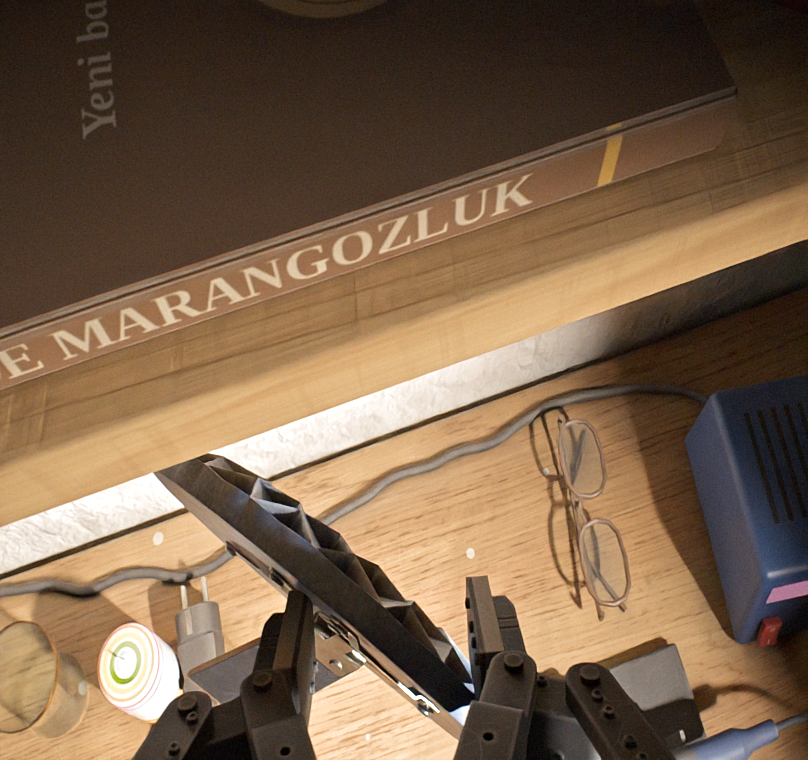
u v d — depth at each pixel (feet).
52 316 0.511
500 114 0.554
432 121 0.555
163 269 0.519
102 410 0.540
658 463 2.161
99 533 2.171
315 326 0.557
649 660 1.928
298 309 0.563
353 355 0.555
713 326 2.313
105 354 0.554
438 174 0.537
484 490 2.155
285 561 0.667
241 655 0.923
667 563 2.055
